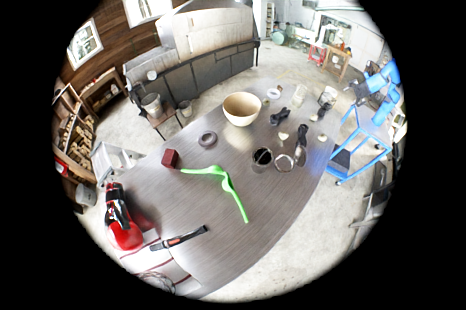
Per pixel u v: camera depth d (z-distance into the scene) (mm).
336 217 799
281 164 490
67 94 1323
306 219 888
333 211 857
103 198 373
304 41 4974
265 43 4622
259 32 4699
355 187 942
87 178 988
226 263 254
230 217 372
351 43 3012
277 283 467
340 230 679
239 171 488
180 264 242
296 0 4642
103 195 384
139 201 399
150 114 1437
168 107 1619
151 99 1487
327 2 2622
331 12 2834
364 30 2115
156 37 2665
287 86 857
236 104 671
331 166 1005
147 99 1445
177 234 325
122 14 1583
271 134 594
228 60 2207
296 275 485
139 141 1672
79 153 1039
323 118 634
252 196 418
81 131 1310
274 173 468
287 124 626
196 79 1972
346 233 622
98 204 934
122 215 258
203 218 372
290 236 807
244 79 2558
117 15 1501
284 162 494
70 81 1343
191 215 378
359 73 3142
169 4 2247
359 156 1192
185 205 404
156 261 233
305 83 2412
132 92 1291
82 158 1073
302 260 594
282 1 4778
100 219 795
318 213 895
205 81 2130
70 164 722
